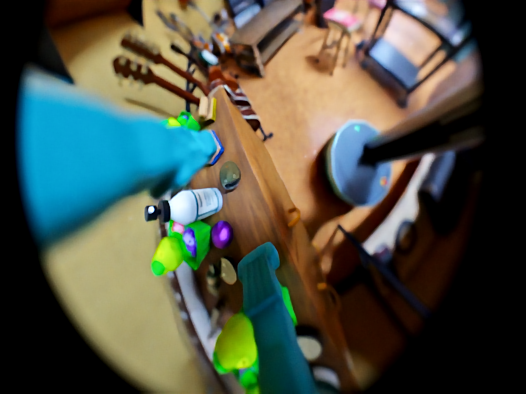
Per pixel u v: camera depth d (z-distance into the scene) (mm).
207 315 97
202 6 1153
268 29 876
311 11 1383
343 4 1148
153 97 423
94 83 128
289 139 921
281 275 107
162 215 82
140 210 190
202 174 221
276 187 345
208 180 210
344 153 500
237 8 1282
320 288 136
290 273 103
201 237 140
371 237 273
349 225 513
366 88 709
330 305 127
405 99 409
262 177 237
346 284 330
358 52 826
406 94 385
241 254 139
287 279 101
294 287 92
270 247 59
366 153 434
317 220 635
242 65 1502
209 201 149
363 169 422
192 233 141
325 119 833
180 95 432
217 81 683
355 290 253
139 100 328
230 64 1664
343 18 501
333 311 95
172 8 934
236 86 1170
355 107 730
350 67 836
